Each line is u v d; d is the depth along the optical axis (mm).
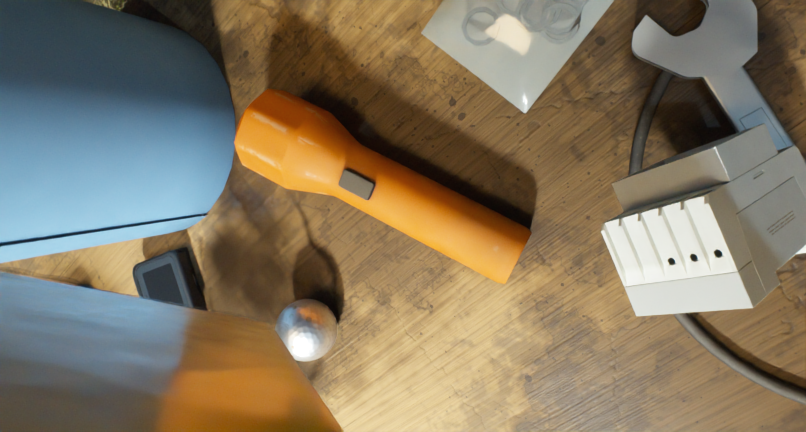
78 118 269
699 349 283
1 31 242
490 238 285
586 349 307
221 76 380
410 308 347
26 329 62
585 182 296
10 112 238
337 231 361
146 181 321
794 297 264
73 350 57
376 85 338
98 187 292
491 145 314
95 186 290
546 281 311
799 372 267
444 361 342
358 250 356
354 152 309
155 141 317
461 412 341
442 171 328
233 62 378
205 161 361
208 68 370
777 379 271
